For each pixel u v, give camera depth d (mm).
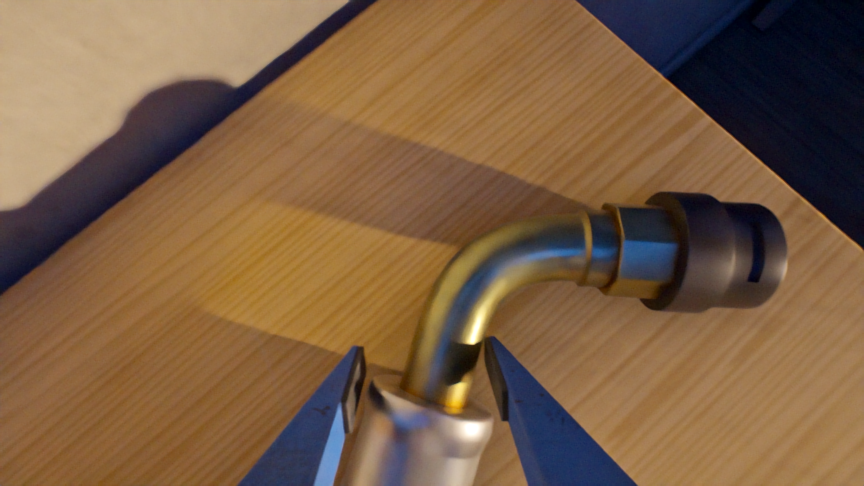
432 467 113
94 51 140
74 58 138
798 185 971
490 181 172
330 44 191
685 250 120
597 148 171
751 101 1021
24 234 176
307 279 169
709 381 150
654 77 175
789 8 1063
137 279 175
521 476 148
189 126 190
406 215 171
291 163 180
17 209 165
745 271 121
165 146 190
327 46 191
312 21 192
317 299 167
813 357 149
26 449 164
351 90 185
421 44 187
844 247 156
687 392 150
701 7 743
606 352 155
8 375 170
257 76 195
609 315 157
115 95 157
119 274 176
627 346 155
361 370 131
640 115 172
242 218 177
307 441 93
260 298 169
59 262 179
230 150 184
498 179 171
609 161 169
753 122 1009
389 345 161
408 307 164
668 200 132
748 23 1063
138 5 139
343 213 174
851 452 142
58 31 129
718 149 167
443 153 176
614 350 155
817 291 153
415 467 112
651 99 173
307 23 191
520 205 169
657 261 125
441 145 176
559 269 132
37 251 187
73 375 168
